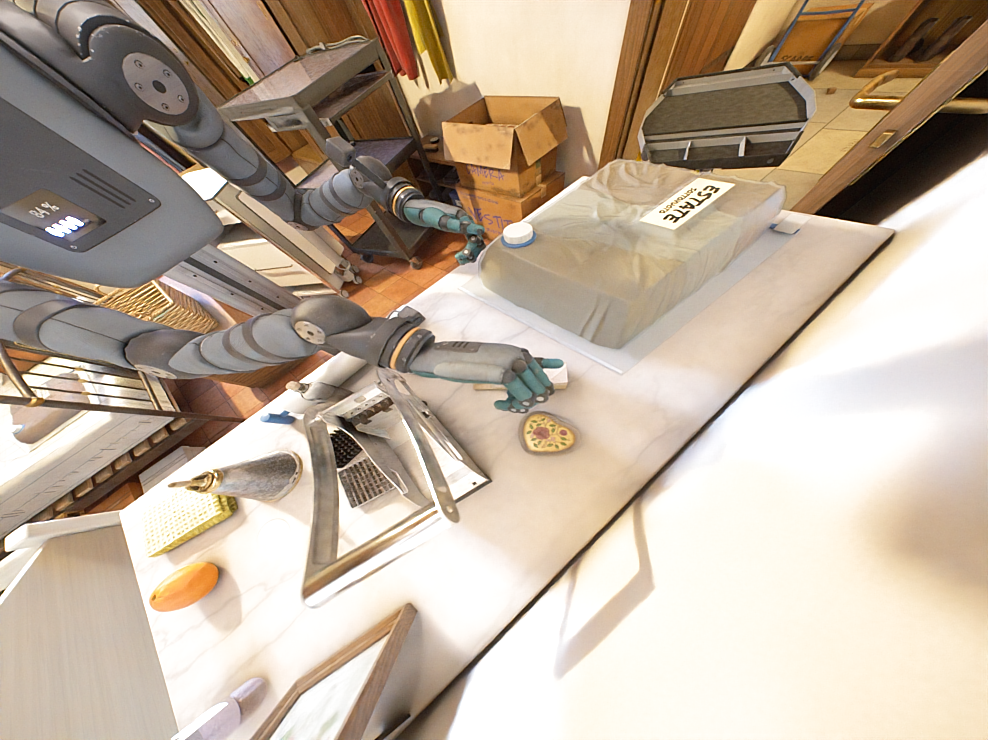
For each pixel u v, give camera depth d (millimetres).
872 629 83
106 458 1174
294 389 334
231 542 356
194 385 1879
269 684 278
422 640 270
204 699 284
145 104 268
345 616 292
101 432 1085
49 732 307
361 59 1098
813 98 837
